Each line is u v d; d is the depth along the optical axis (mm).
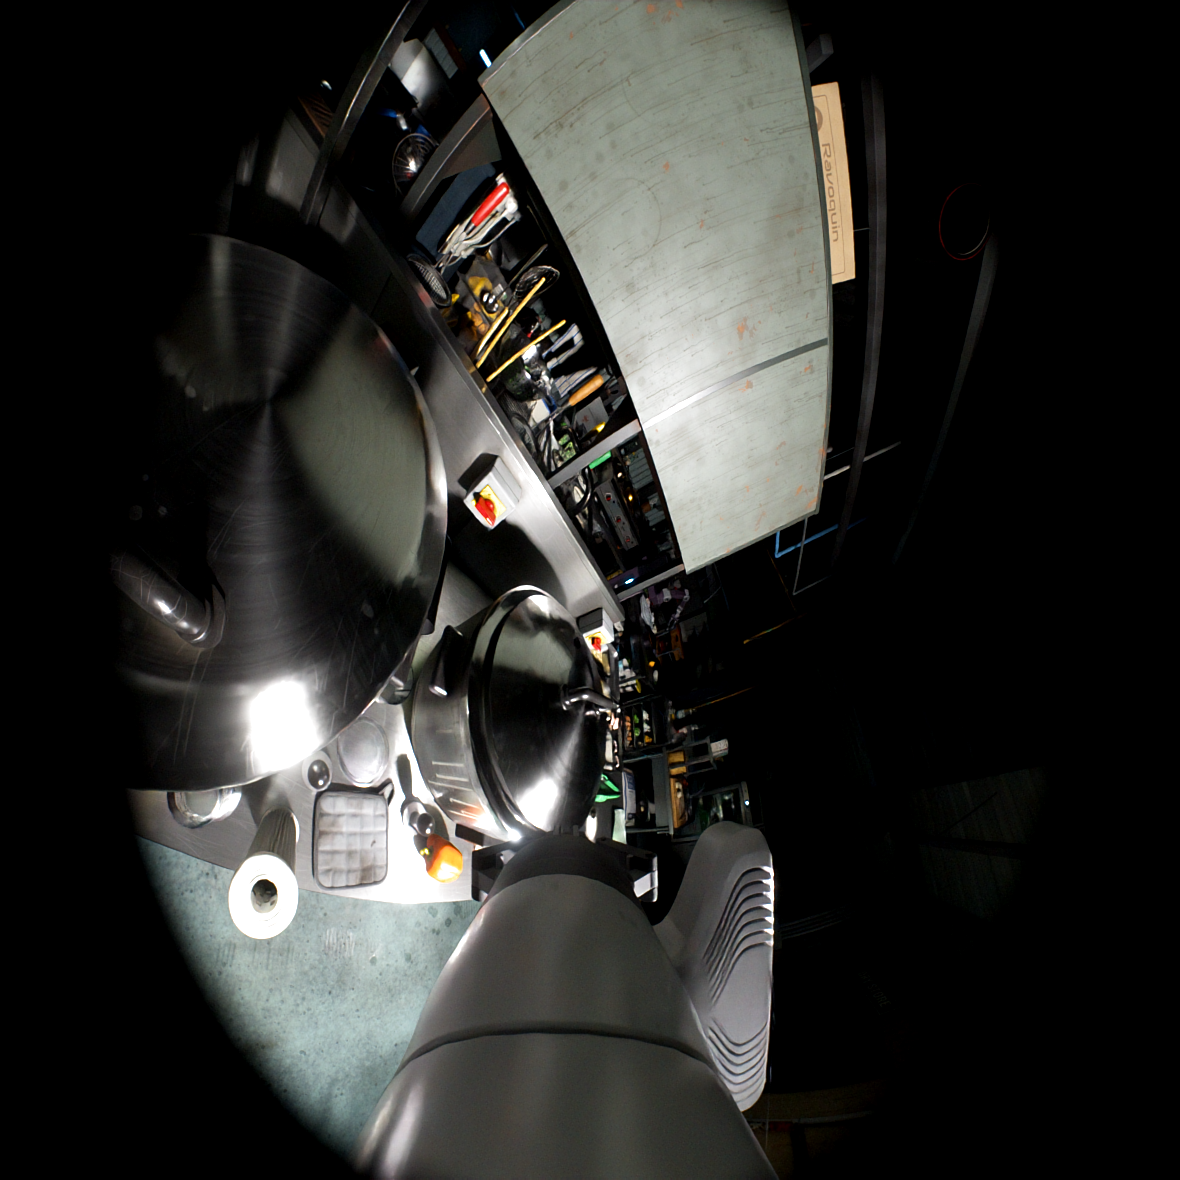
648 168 189
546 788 350
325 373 119
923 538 894
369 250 183
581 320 668
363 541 156
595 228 258
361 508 157
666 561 2673
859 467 909
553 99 116
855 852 1992
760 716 4519
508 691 354
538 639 431
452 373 368
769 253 243
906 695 1243
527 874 63
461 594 677
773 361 374
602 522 2887
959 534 553
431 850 356
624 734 2609
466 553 676
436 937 684
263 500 77
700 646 6060
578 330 689
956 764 600
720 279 295
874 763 1734
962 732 580
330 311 115
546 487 568
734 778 4224
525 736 345
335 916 383
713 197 205
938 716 825
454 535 588
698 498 622
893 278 392
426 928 669
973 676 520
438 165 155
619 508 2937
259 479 73
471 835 388
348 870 219
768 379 402
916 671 1093
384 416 185
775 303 299
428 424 257
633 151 173
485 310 600
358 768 307
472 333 689
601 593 805
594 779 466
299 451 102
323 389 118
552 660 438
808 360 352
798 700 4184
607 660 1312
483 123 133
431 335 314
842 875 2255
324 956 278
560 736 395
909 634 1121
